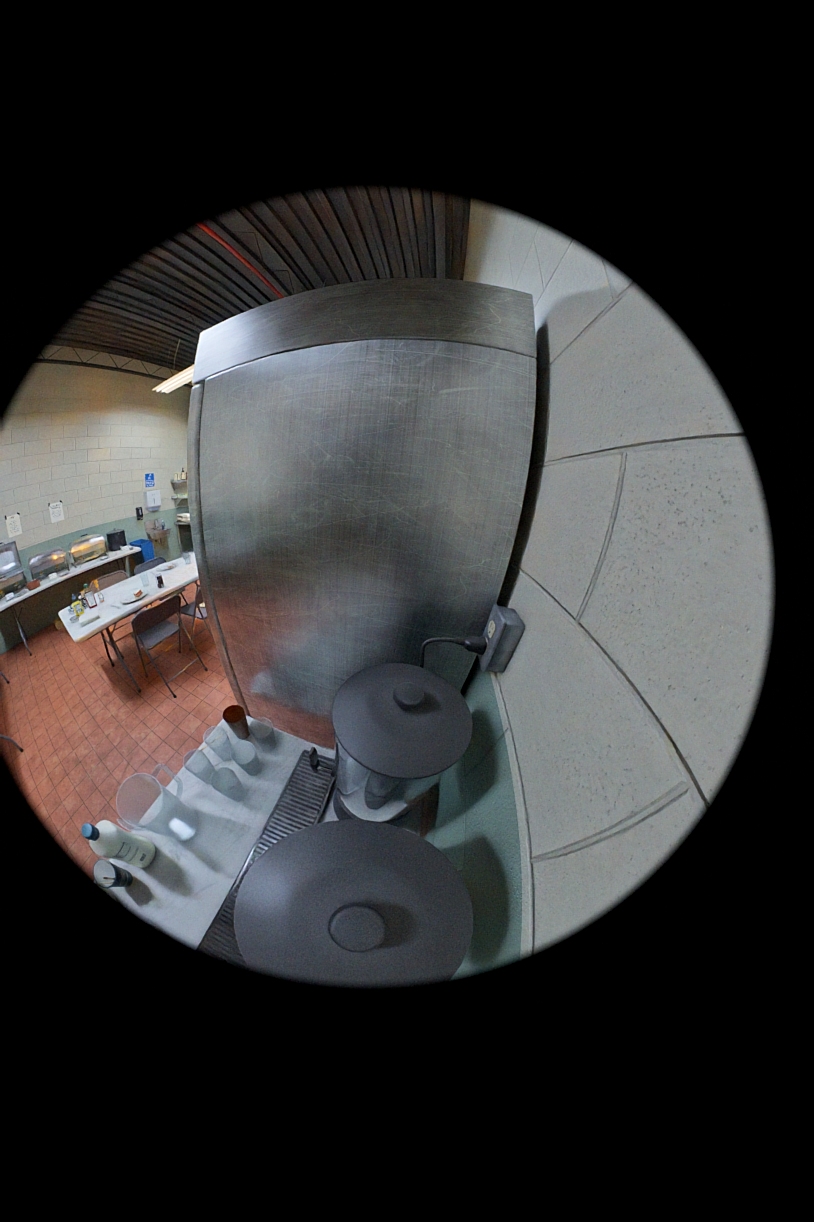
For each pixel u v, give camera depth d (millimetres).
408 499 384
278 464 410
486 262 332
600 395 137
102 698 1058
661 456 82
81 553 1706
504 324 206
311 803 467
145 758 846
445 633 466
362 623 505
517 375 247
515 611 374
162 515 3346
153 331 1170
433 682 341
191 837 287
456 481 352
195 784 434
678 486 71
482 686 457
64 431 1071
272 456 405
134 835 187
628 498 131
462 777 383
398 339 267
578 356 148
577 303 95
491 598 414
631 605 126
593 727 133
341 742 245
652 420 79
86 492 1771
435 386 294
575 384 176
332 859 114
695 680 51
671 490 79
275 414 368
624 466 129
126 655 1567
